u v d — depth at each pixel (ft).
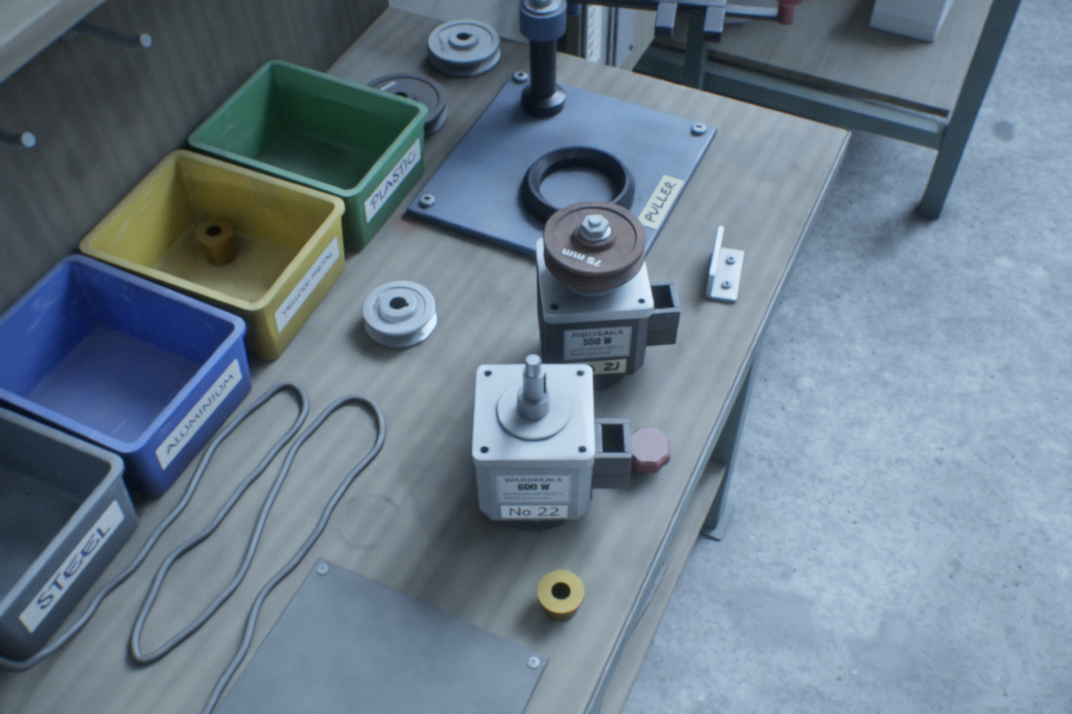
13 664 2.208
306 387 2.892
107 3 2.750
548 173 3.360
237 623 2.467
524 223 3.235
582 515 2.639
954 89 6.323
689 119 3.537
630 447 2.487
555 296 2.639
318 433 2.797
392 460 2.743
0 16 1.855
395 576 2.539
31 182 2.714
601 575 2.537
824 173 3.415
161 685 2.377
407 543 2.593
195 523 2.632
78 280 2.894
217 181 3.125
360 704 2.333
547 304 2.622
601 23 3.952
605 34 4.034
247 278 3.126
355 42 3.868
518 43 3.858
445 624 2.448
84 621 2.449
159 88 3.026
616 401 2.856
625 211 2.643
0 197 2.640
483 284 3.124
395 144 3.136
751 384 4.453
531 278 3.138
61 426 2.523
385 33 3.900
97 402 2.848
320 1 3.600
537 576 2.536
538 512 2.508
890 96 6.300
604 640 2.436
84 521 2.395
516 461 2.345
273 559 2.569
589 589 2.515
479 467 2.365
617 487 2.561
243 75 3.351
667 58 6.637
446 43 3.758
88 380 2.894
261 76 3.350
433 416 2.829
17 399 2.562
